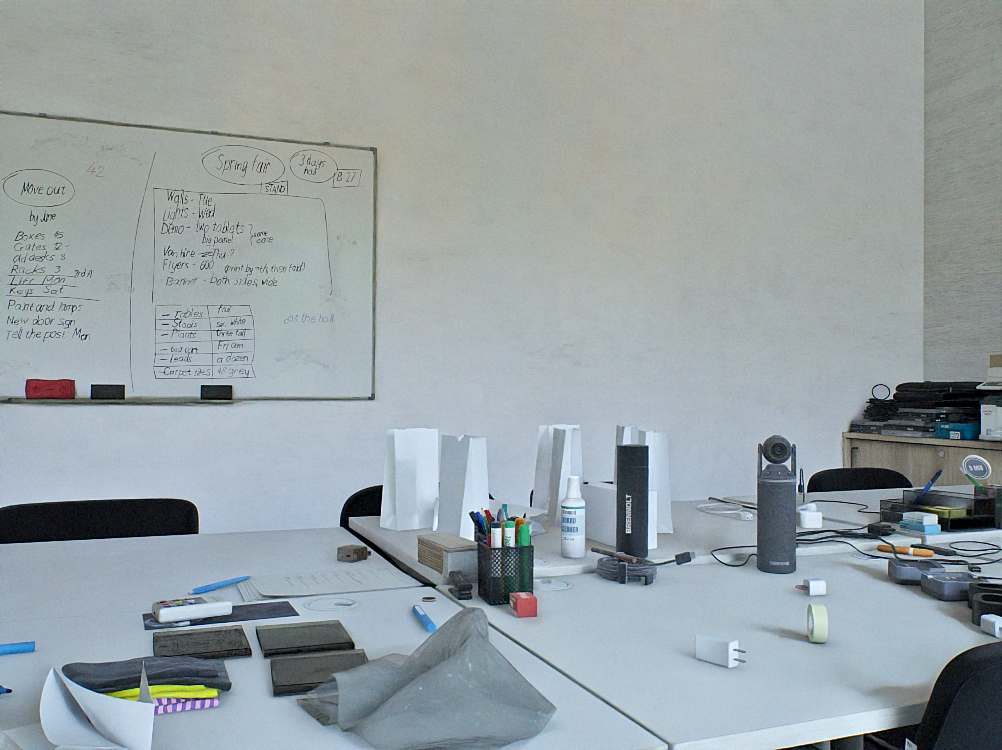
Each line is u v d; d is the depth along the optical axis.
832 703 1.066
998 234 4.221
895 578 1.722
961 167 4.422
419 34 3.701
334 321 3.548
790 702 1.068
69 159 3.220
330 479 3.558
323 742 0.944
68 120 3.219
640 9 4.066
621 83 4.029
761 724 0.998
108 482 3.275
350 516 2.461
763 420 4.282
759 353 4.277
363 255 3.591
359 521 2.354
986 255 4.282
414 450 2.251
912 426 4.006
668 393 4.101
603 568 1.735
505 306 3.824
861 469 3.202
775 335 4.310
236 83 3.444
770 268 4.303
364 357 3.589
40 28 3.209
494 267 3.808
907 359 4.595
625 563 1.704
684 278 4.135
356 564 1.920
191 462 3.375
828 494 2.960
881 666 1.209
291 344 3.489
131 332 3.288
